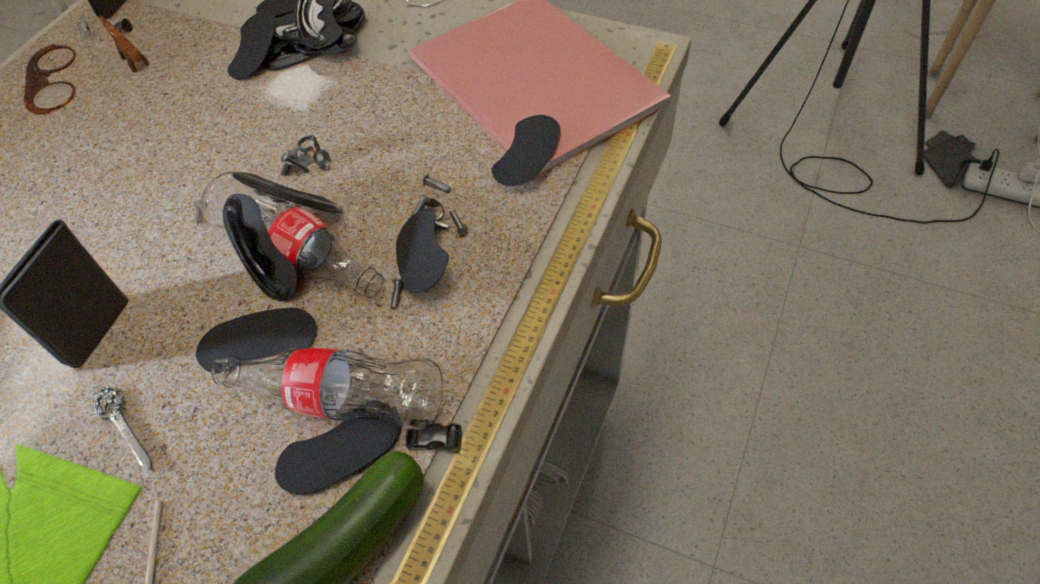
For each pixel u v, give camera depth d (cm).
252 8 86.7
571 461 136.8
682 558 136.6
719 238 178.2
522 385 57.4
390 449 54.5
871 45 216.2
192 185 70.5
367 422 55.4
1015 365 156.0
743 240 177.6
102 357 60.0
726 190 186.7
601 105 73.0
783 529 138.8
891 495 141.5
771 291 169.0
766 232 178.7
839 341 161.0
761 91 206.9
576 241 65.0
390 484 48.7
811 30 221.1
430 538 50.9
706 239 178.2
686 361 159.8
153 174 71.5
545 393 64.6
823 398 153.5
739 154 193.6
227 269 64.6
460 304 61.5
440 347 59.3
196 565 50.3
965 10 189.6
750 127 199.0
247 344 59.6
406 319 60.9
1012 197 179.9
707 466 146.3
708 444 148.9
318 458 53.9
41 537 51.6
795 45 217.5
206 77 79.4
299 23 80.4
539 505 111.9
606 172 69.5
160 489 53.5
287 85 78.1
